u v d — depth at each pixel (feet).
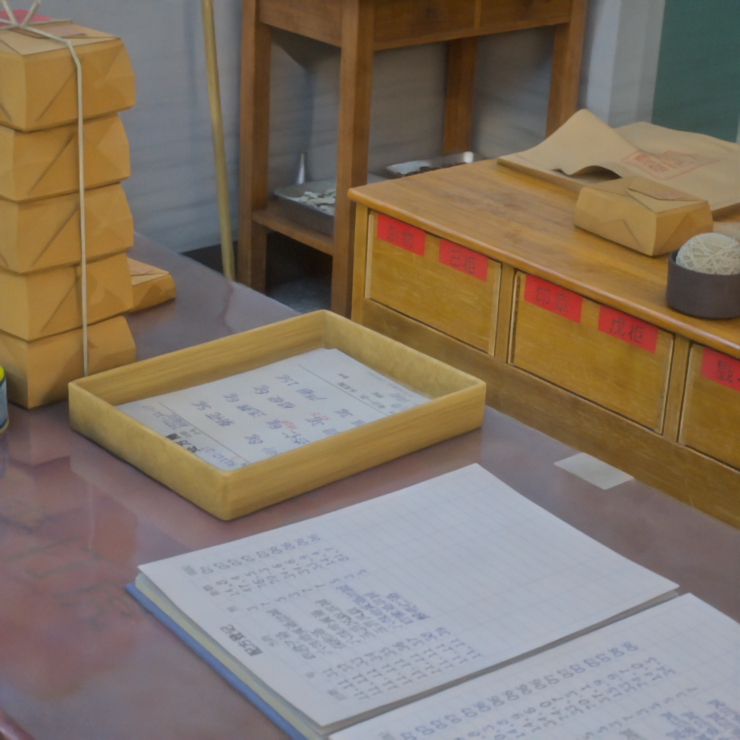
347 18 11.617
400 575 3.317
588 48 13.279
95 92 3.849
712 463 5.698
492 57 14.104
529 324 6.224
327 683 2.963
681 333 5.643
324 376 4.199
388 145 14.115
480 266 6.352
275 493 3.630
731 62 14.068
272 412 3.994
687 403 5.727
